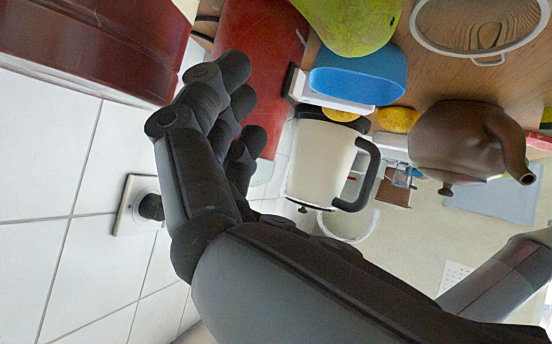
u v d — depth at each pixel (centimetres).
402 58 27.3
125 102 17.5
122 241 39.2
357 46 19.5
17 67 13.6
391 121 48.1
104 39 10.6
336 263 5.4
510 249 45.0
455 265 172.2
